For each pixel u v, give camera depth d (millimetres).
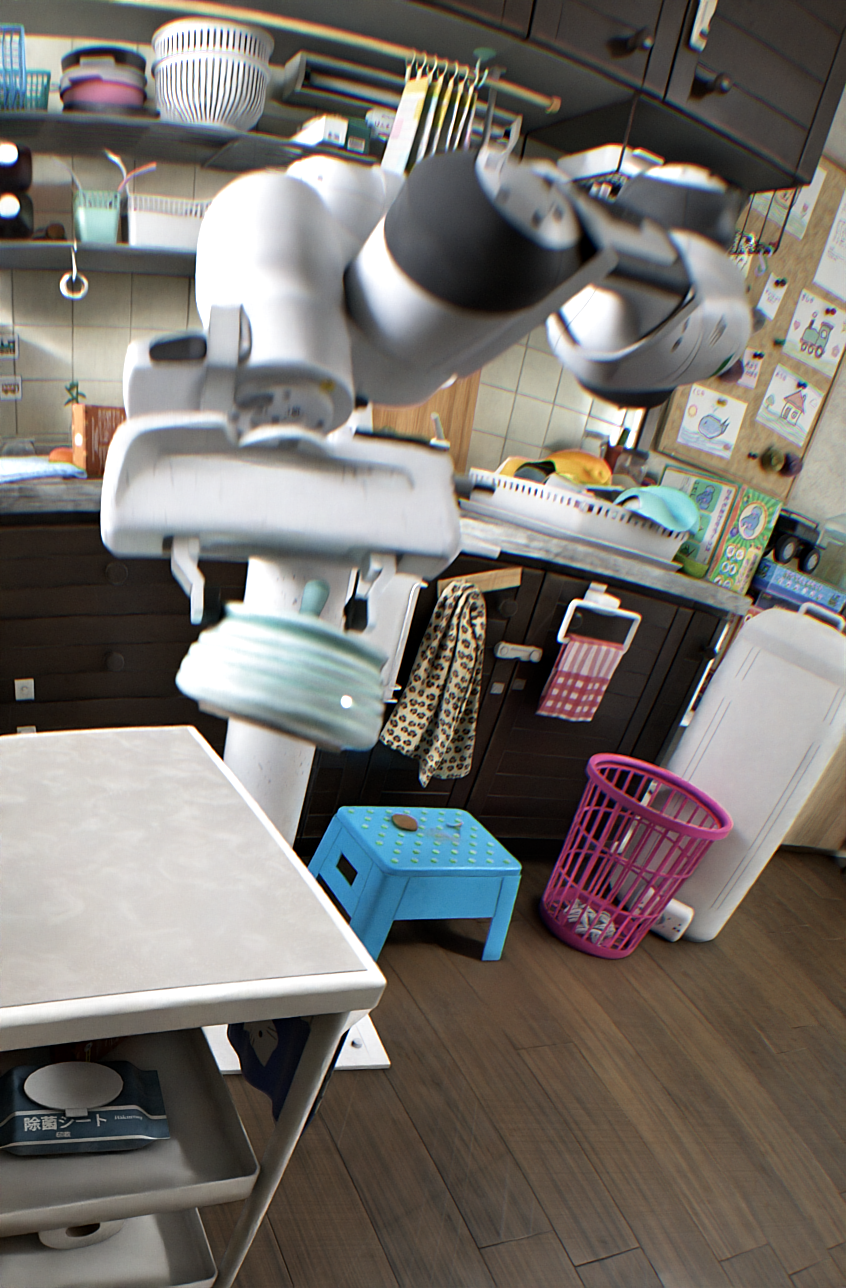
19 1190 680
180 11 423
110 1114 684
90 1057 761
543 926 1500
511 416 1128
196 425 282
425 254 198
